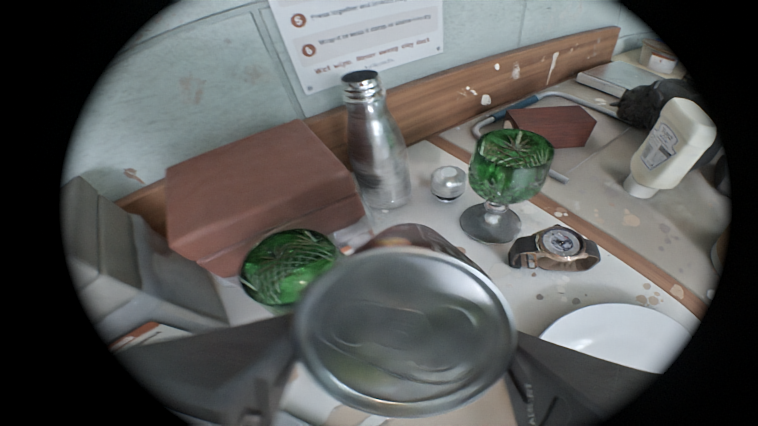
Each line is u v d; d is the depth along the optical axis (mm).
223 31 236
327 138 369
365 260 68
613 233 310
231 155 243
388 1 295
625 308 235
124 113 235
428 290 68
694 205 322
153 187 288
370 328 68
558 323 234
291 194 201
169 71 234
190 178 227
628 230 310
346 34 300
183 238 182
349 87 231
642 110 386
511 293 277
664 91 335
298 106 337
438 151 445
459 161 423
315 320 70
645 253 287
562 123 379
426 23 341
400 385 68
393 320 69
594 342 230
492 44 431
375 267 69
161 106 252
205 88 265
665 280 264
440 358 68
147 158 278
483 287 67
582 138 404
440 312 68
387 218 360
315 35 283
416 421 208
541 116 395
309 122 342
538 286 279
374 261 69
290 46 278
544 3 419
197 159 246
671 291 254
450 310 68
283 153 236
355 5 280
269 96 309
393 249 65
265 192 204
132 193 286
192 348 50
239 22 238
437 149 448
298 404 224
